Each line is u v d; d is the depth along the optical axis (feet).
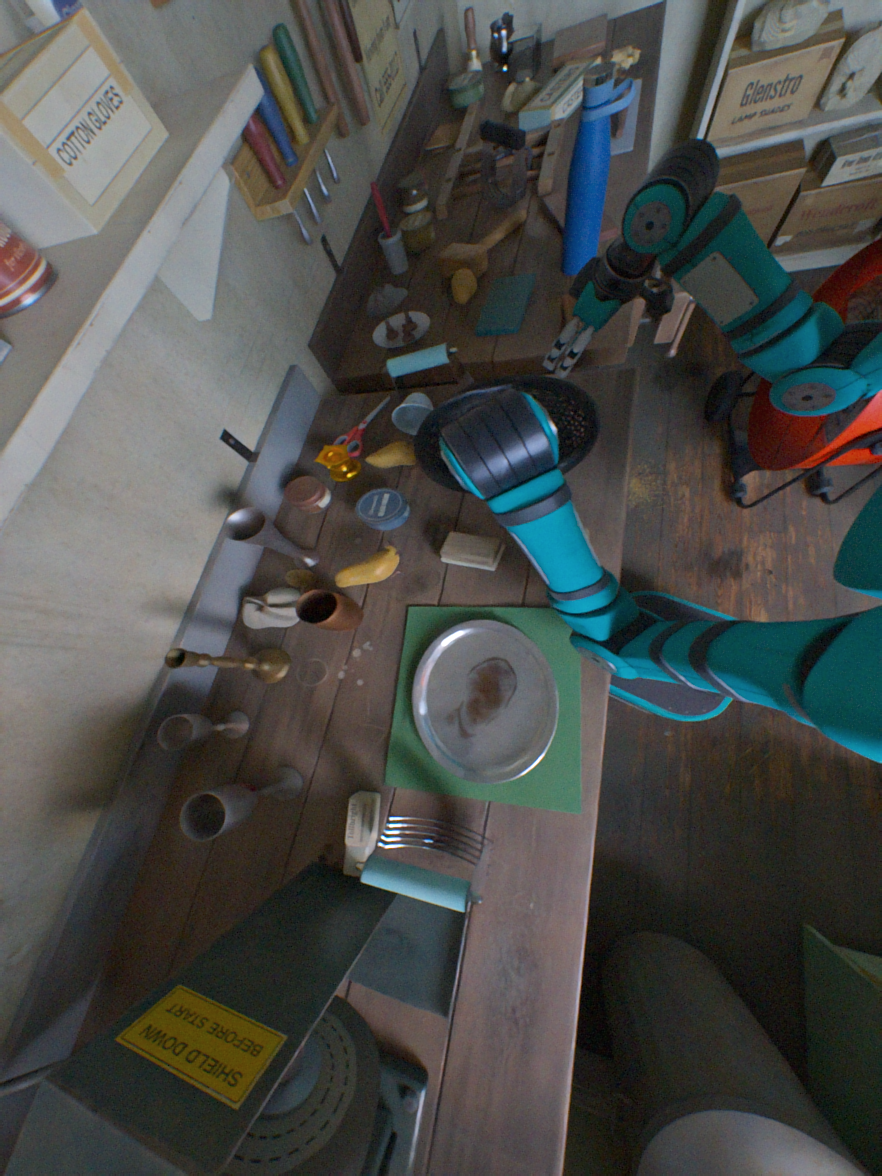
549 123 3.019
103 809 1.711
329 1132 0.838
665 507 4.749
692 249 1.202
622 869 3.700
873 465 4.296
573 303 2.319
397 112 3.188
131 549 1.680
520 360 2.445
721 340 5.314
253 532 1.902
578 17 3.943
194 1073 0.794
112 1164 0.674
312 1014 0.960
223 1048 0.851
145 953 1.744
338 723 1.866
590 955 3.554
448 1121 1.300
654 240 1.208
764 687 0.726
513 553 1.921
